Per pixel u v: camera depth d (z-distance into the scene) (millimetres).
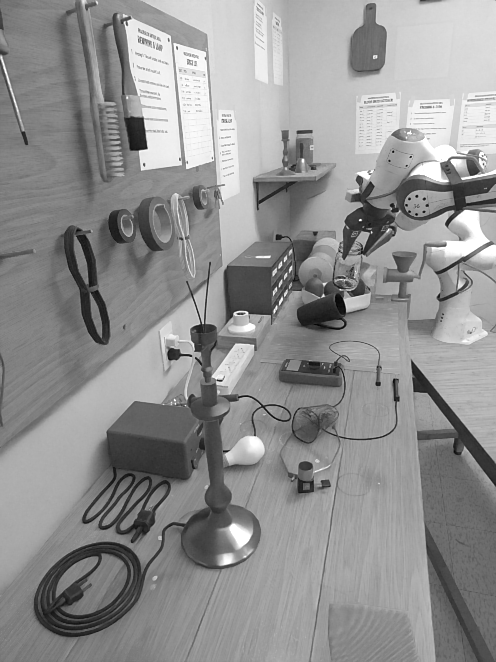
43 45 688
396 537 773
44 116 700
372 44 2257
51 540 799
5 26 619
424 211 1016
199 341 632
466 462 2288
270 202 2231
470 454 2342
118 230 844
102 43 825
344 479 907
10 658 618
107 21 835
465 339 1847
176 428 923
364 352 1413
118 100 885
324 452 985
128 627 651
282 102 2332
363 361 1359
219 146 1510
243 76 1703
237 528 768
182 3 1186
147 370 1137
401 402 1151
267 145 2104
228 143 1592
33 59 671
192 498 877
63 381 784
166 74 1063
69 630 650
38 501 789
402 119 2367
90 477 933
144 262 1025
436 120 2328
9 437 675
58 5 713
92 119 774
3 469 708
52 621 658
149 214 945
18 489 742
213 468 722
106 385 966
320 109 2450
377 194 1133
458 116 2297
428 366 1675
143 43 958
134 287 990
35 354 715
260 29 1870
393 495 862
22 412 697
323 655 605
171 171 1122
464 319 1818
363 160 2489
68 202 766
